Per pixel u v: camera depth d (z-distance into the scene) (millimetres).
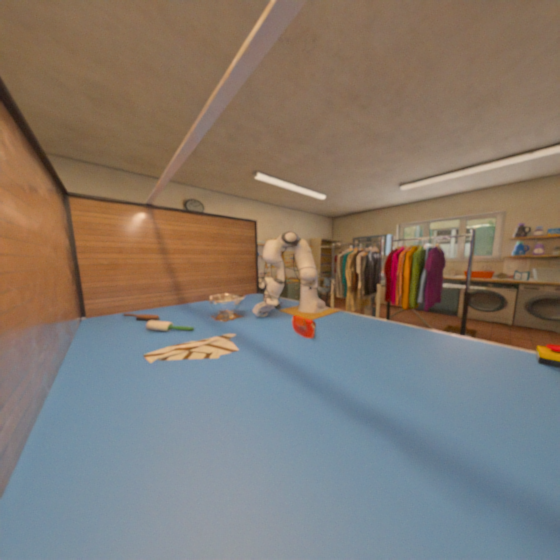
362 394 507
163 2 894
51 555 234
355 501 283
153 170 2563
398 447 364
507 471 322
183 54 1120
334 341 833
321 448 363
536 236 2824
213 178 2831
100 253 1217
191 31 1008
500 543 241
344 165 2469
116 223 1254
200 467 332
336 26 991
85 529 256
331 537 247
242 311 1328
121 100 1439
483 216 3419
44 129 1749
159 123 1684
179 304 1544
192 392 520
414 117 1637
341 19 963
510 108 1547
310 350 753
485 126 1756
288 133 1832
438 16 954
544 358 638
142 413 450
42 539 247
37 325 505
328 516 267
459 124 1727
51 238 737
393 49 1103
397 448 362
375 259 1964
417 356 700
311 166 2488
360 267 1802
